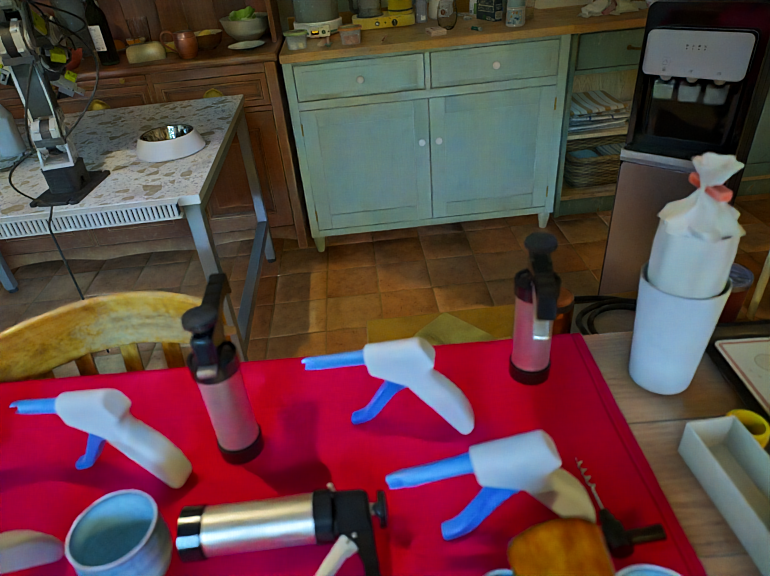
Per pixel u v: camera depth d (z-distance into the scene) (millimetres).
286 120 2377
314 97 2215
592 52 2288
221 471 692
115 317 941
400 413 746
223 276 683
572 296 1128
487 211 2557
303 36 2366
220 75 2214
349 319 2176
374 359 655
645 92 1675
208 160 1602
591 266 2340
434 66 2180
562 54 2188
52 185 1450
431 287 2320
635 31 2254
